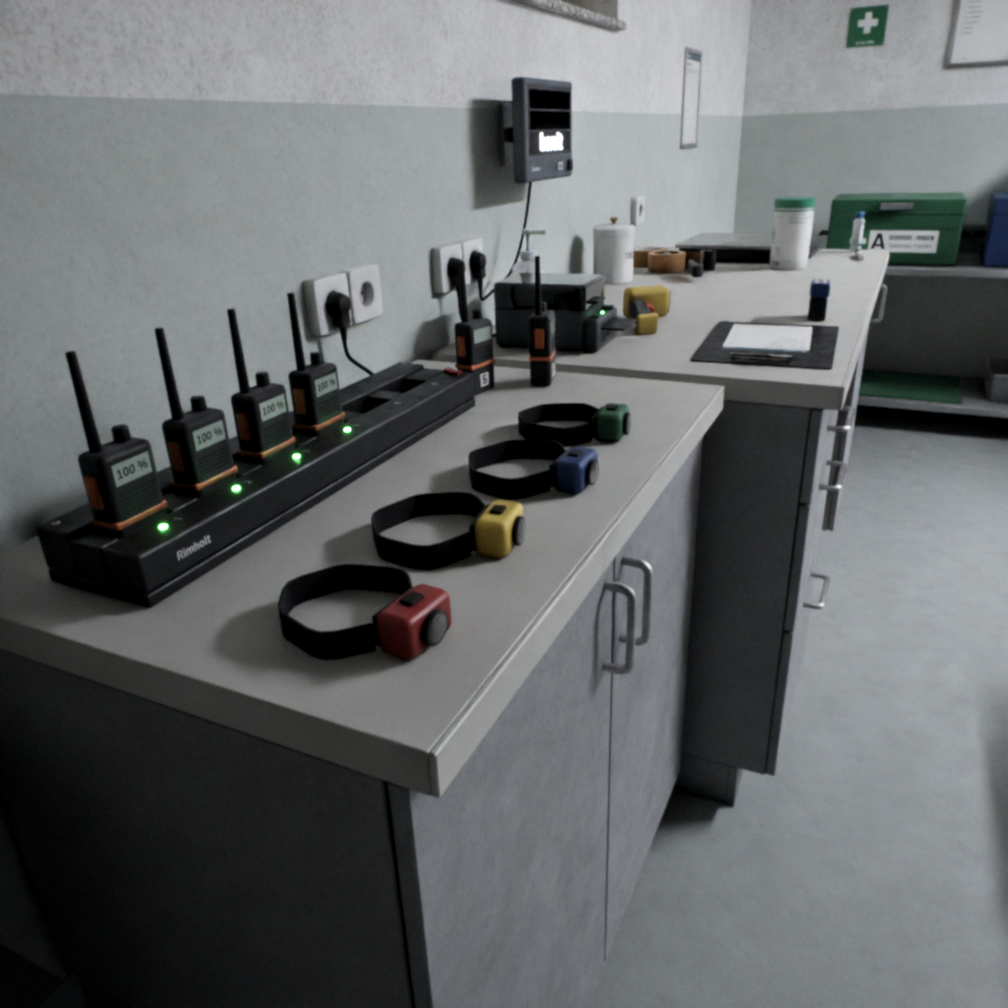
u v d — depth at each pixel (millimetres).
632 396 1223
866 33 3493
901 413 3792
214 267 1050
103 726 699
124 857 780
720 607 1466
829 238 3433
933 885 1442
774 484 1333
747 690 1508
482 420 1146
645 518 1039
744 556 1406
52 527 730
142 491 737
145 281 958
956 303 3740
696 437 1120
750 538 1388
